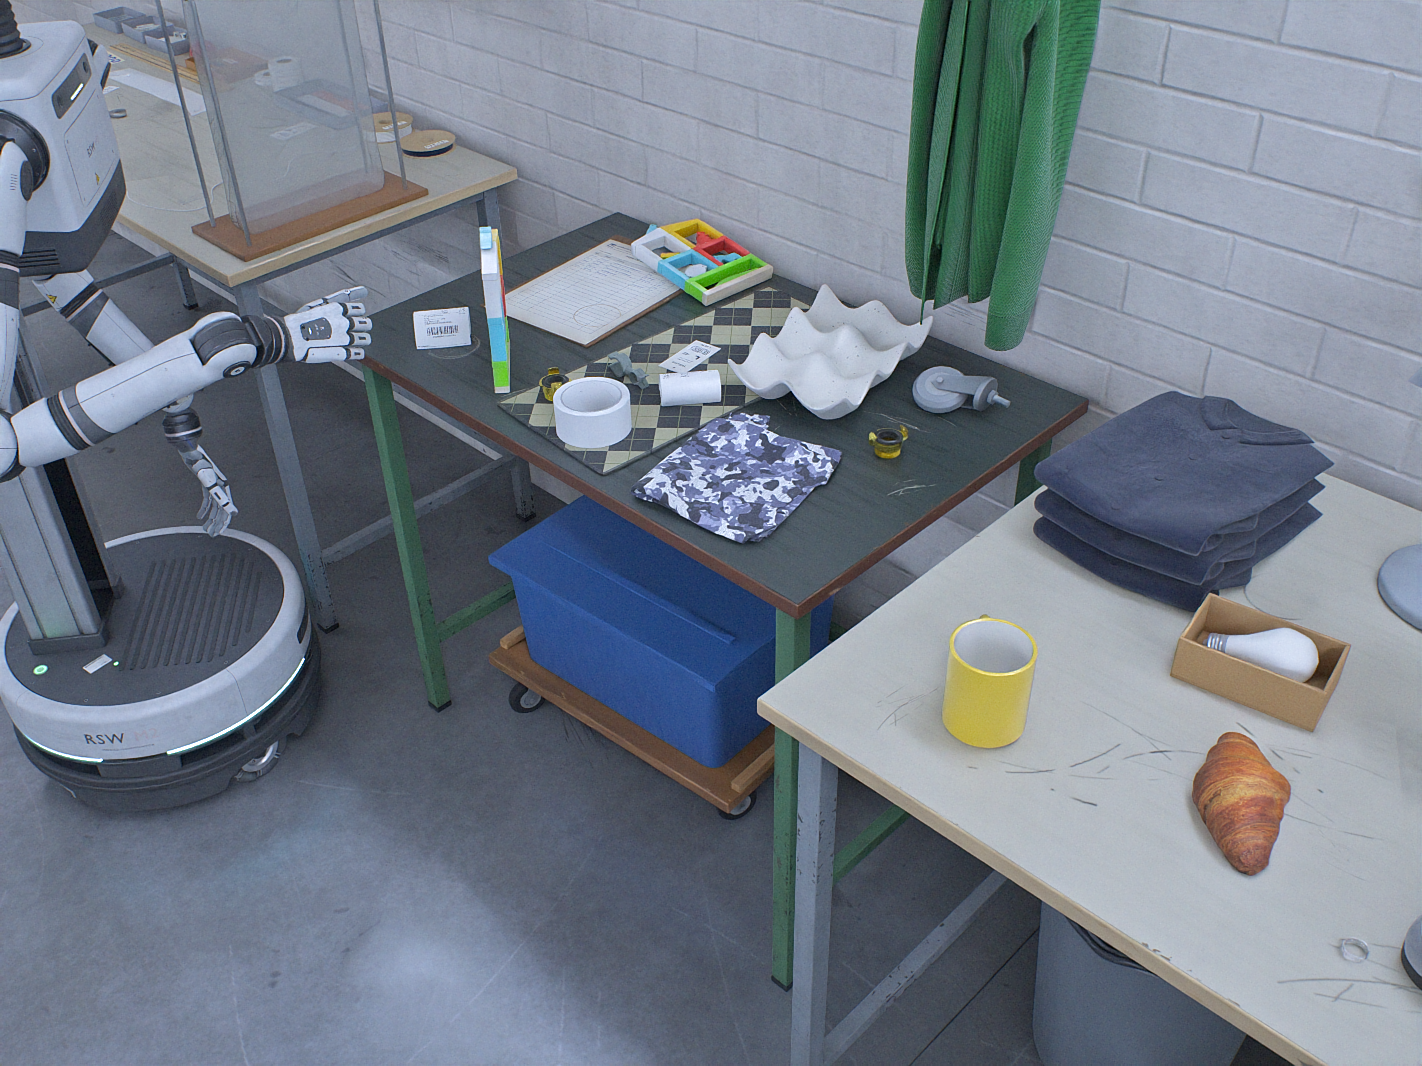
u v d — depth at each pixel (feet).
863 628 4.619
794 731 4.288
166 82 9.752
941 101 5.501
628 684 7.259
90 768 7.343
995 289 5.651
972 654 4.234
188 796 7.454
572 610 7.140
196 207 7.885
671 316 6.761
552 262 7.298
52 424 5.353
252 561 8.052
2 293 5.354
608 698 7.494
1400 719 4.199
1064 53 5.315
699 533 5.299
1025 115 5.209
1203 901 3.669
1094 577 4.806
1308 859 3.773
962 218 5.640
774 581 5.046
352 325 5.960
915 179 5.819
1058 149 5.497
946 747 4.161
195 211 7.838
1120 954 5.285
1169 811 3.929
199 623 7.599
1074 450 4.904
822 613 7.315
